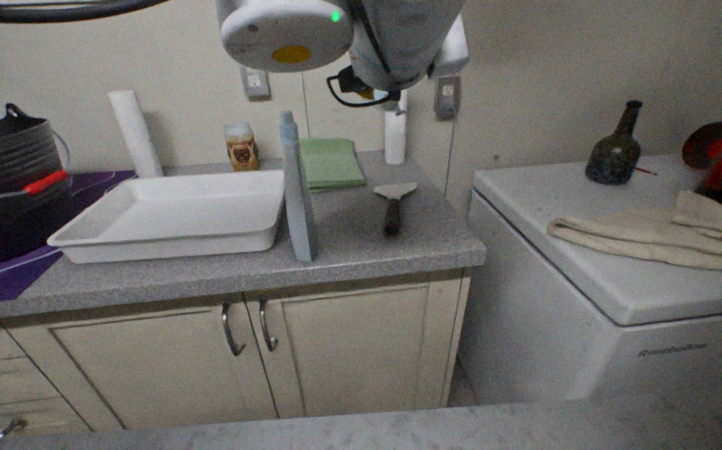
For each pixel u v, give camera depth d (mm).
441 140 1155
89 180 1011
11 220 630
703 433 510
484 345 1155
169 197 863
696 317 630
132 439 538
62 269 626
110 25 882
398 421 544
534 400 884
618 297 595
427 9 208
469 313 1257
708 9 1033
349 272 615
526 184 996
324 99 1040
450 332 799
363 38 267
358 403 924
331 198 837
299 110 1049
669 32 1055
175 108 1005
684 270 639
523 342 910
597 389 710
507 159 1222
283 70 283
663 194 906
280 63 267
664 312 590
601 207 859
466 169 1224
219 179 851
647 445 499
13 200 622
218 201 843
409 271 630
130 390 787
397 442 517
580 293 701
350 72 412
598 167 961
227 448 520
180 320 691
